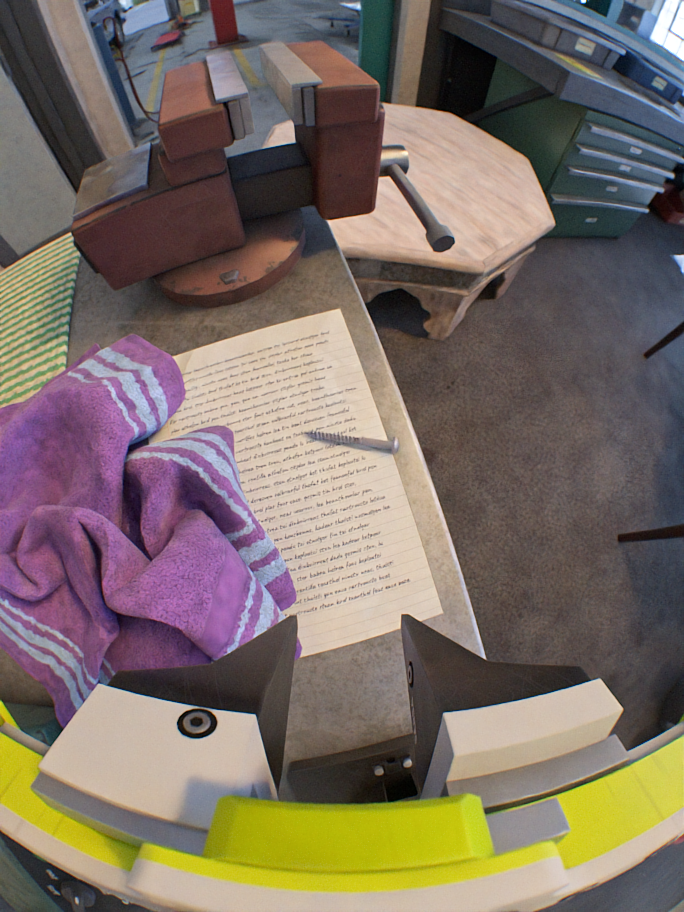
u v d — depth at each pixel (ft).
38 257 1.034
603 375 4.158
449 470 3.826
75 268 1.001
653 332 4.401
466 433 3.935
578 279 4.605
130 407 0.722
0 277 1.023
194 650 0.609
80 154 3.173
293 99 0.479
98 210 0.624
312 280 0.969
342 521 0.797
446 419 3.978
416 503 0.808
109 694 0.190
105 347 0.922
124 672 0.225
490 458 3.859
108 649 0.684
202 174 0.612
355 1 11.651
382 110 0.580
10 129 2.120
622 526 3.618
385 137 3.406
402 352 4.195
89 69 2.314
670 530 2.678
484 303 4.409
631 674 3.082
